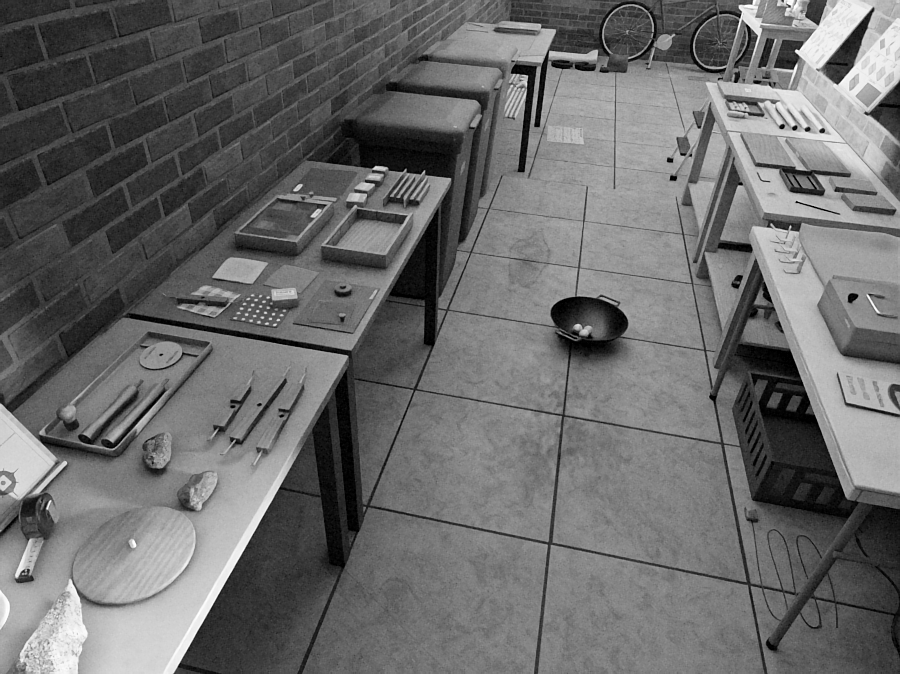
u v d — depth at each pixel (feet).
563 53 25.439
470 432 7.739
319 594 5.908
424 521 6.635
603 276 11.005
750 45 24.264
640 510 6.883
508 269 11.063
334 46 8.648
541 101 17.237
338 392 5.354
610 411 8.166
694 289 10.793
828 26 10.798
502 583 6.090
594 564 6.300
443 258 9.561
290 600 5.847
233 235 6.366
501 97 12.291
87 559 3.274
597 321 9.641
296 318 5.213
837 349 5.329
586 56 25.069
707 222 11.056
